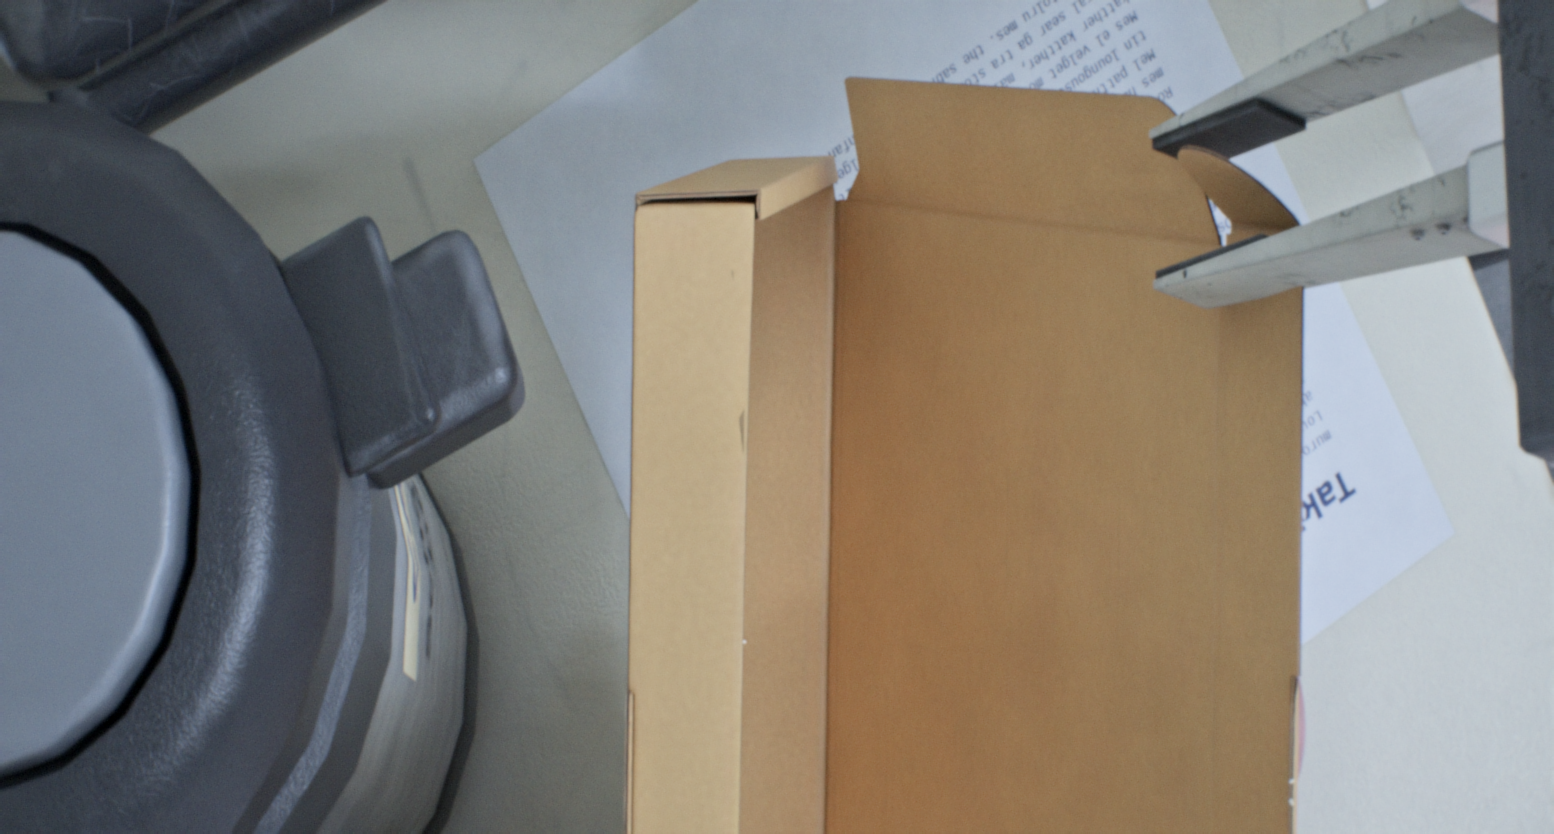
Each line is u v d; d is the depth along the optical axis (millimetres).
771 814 901
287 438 645
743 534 727
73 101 933
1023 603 821
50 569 625
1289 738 740
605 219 969
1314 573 956
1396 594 955
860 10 976
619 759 950
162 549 625
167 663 632
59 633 624
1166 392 771
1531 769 949
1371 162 970
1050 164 798
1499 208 659
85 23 868
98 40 872
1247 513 749
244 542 636
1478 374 963
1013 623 825
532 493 960
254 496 637
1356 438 960
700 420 728
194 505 645
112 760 630
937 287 846
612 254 968
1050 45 975
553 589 956
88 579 625
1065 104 786
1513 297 640
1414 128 973
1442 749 950
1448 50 699
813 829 900
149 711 631
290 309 660
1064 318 802
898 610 867
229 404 638
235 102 974
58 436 628
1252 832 753
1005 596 828
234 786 645
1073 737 807
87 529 626
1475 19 684
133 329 631
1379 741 950
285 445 643
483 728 952
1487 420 961
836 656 892
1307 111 730
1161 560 776
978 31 975
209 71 938
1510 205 643
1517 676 952
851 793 888
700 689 732
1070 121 786
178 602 642
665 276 728
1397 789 949
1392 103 972
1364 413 961
